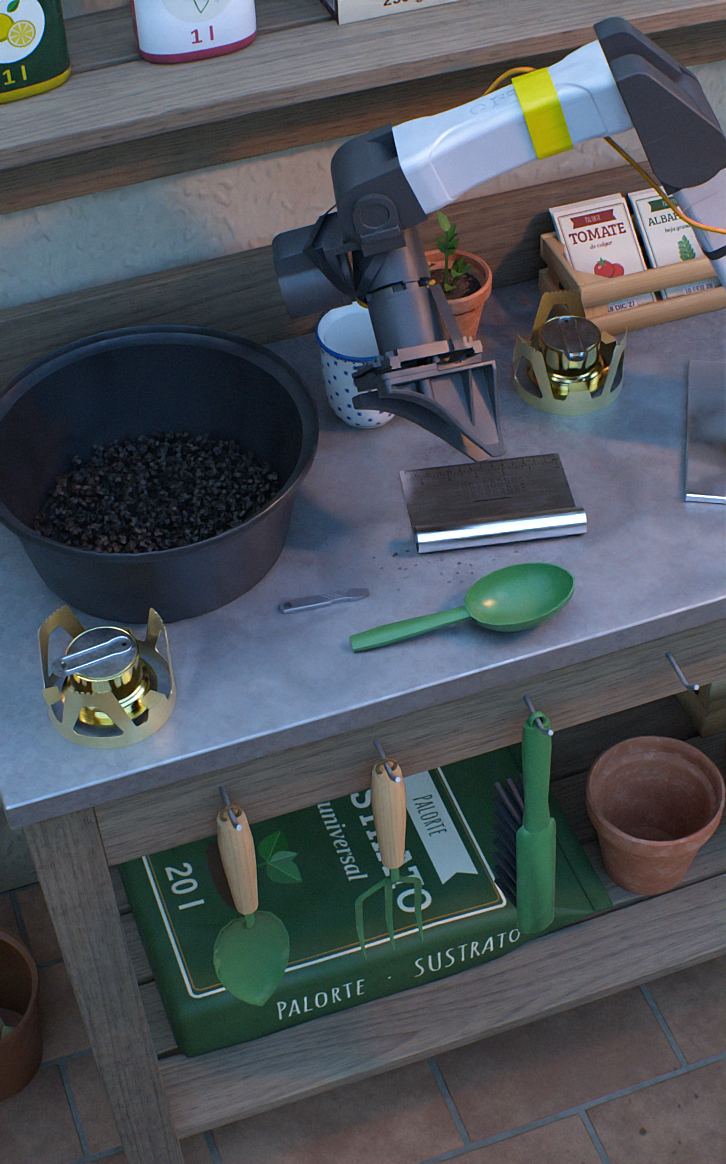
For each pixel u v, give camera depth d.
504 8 1.508
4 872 2.349
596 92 1.350
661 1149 2.100
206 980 1.925
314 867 2.031
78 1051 2.211
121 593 1.494
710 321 1.810
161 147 1.616
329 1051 1.982
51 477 1.643
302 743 1.478
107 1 1.547
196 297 1.737
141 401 1.664
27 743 1.450
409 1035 1.994
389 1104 2.152
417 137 1.395
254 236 1.784
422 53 1.457
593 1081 2.166
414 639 1.520
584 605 1.542
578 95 1.355
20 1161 2.105
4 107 1.417
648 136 1.368
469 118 1.382
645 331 1.800
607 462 1.666
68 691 1.397
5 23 1.368
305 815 2.081
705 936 2.074
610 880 2.132
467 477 1.655
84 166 1.601
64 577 1.505
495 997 2.025
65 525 1.596
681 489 1.639
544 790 1.627
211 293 1.740
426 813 2.088
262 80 1.432
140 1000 1.701
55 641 1.527
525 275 1.866
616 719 2.303
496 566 1.577
